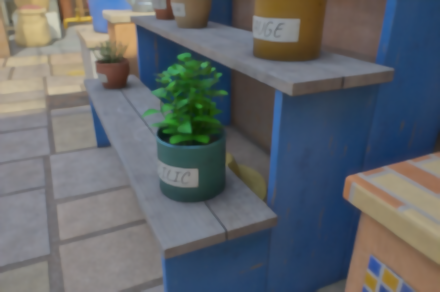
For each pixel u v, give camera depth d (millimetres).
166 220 654
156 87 1638
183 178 680
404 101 748
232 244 703
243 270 747
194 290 710
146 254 1008
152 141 967
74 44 4119
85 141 1699
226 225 641
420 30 687
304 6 655
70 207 1212
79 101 2223
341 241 852
